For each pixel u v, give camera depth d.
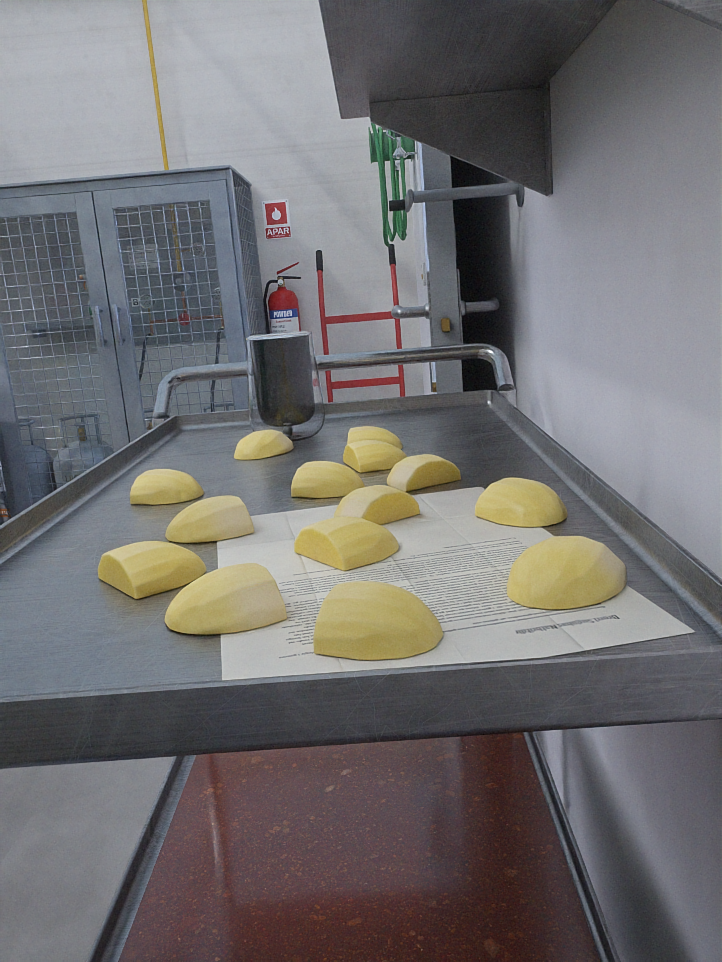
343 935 0.691
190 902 0.744
